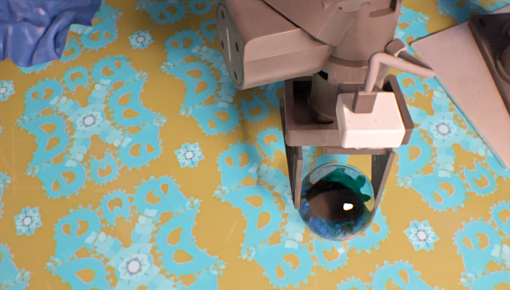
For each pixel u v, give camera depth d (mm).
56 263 425
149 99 512
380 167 361
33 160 478
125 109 506
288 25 234
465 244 424
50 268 423
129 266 422
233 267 419
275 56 248
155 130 492
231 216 443
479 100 490
